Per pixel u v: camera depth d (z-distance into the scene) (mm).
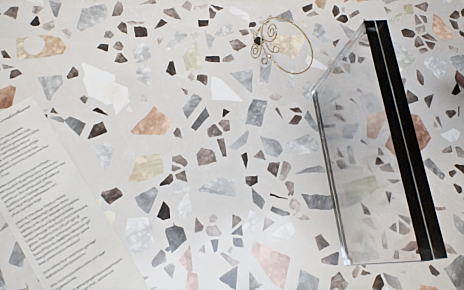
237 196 397
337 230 399
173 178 394
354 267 391
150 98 415
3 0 426
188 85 424
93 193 381
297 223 396
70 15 431
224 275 374
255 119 422
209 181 398
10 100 397
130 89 415
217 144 409
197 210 388
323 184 411
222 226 387
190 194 392
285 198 402
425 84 459
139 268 367
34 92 402
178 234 380
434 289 394
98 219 374
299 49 452
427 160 432
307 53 452
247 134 416
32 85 404
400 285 391
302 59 449
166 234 379
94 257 365
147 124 407
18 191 373
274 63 419
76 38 424
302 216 399
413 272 396
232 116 420
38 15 426
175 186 392
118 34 431
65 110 401
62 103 402
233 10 456
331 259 390
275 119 425
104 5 439
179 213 385
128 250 370
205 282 371
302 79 442
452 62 472
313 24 464
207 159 404
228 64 436
